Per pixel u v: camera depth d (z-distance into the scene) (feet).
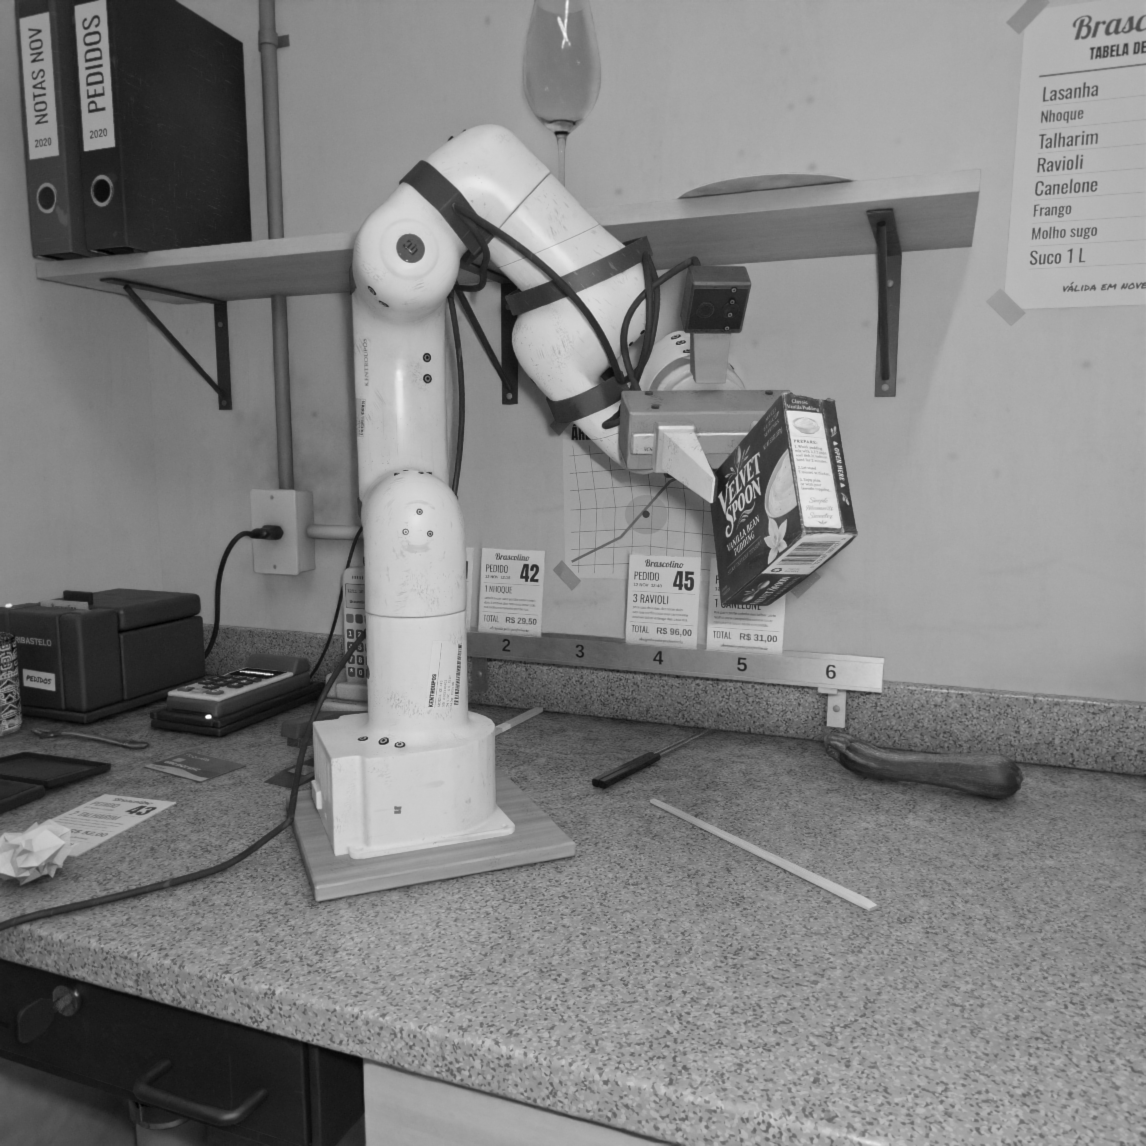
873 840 2.487
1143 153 3.007
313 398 4.273
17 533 3.981
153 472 4.651
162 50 3.596
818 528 1.629
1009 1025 1.686
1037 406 3.211
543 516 3.931
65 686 3.509
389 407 2.683
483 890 2.204
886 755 2.923
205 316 4.435
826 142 3.350
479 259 3.425
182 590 4.697
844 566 3.511
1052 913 2.094
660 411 2.161
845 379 3.427
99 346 4.319
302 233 4.185
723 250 3.272
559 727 3.504
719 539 1.953
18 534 3.986
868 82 3.277
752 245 3.193
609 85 3.606
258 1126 2.011
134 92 3.473
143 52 3.506
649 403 2.209
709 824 2.561
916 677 3.467
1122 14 2.982
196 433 4.541
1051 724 3.049
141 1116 3.704
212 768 3.039
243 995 1.828
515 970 1.864
